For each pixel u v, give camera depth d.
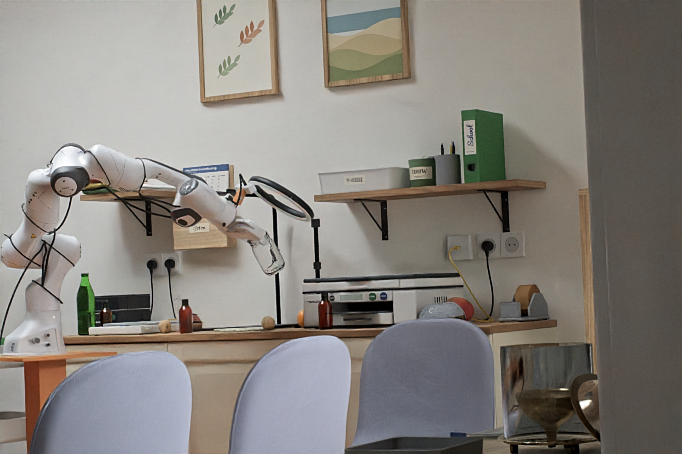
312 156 5.533
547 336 4.983
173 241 5.844
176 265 5.821
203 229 5.694
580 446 1.723
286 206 5.439
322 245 5.507
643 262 0.736
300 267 5.553
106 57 6.020
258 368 3.110
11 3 6.275
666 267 0.730
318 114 5.522
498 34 5.165
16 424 5.553
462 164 5.228
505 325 4.699
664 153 0.731
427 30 5.302
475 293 5.197
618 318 0.742
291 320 5.569
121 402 2.694
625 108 0.742
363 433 4.537
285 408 3.162
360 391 4.585
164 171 4.964
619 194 0.743
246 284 5.671
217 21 5.732
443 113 5.267
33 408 4.984
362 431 4.543
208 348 5.143
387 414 4.535
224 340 5.501
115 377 2.674
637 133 0.738
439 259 5.268
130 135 5.955
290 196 5.217
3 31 6.296
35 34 6.208
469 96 5.217
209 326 5.754
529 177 5.101
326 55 5.479
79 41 6.090
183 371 2.854
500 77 5.160
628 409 0.739
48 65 6.171
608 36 0.746
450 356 4.487
